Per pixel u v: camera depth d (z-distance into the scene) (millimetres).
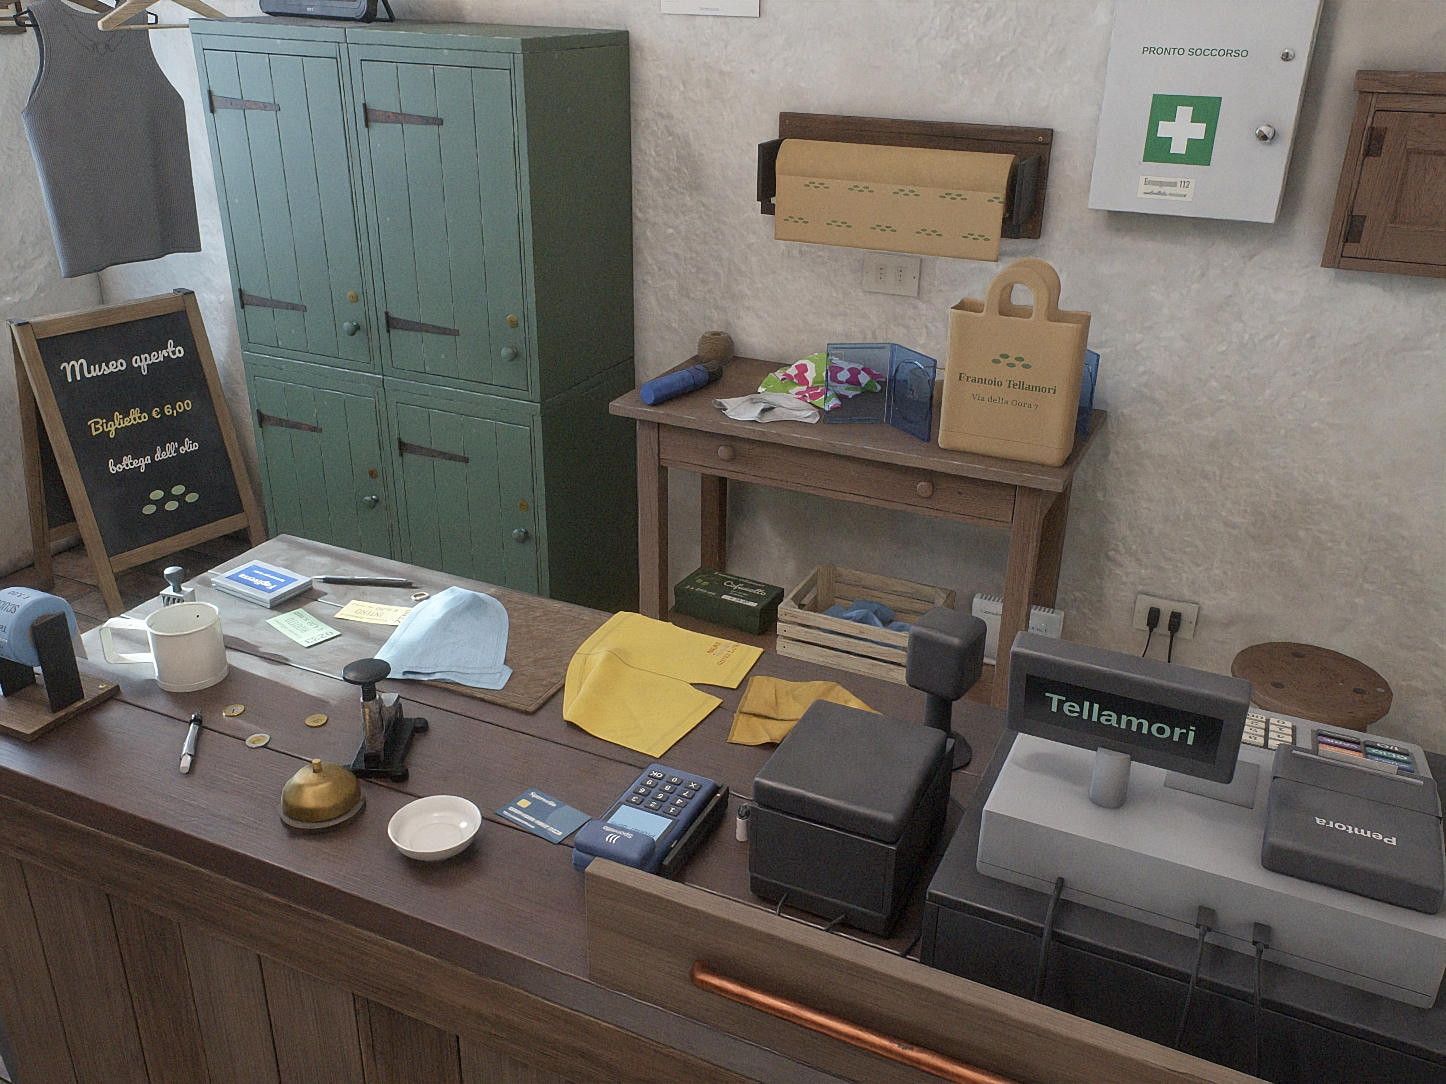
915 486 2528
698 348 2980
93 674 1536
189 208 3510
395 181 2761
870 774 1140
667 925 1018
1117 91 2356
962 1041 930
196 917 1311
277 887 1230
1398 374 2464
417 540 3139
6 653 1395
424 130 2680
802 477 2631
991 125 2594
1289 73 2230
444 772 1361
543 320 2768
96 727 1432
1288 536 2666
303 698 1493
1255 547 2704
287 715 1459
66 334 3357
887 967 942
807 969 970
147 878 1323
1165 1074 864
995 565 2978
